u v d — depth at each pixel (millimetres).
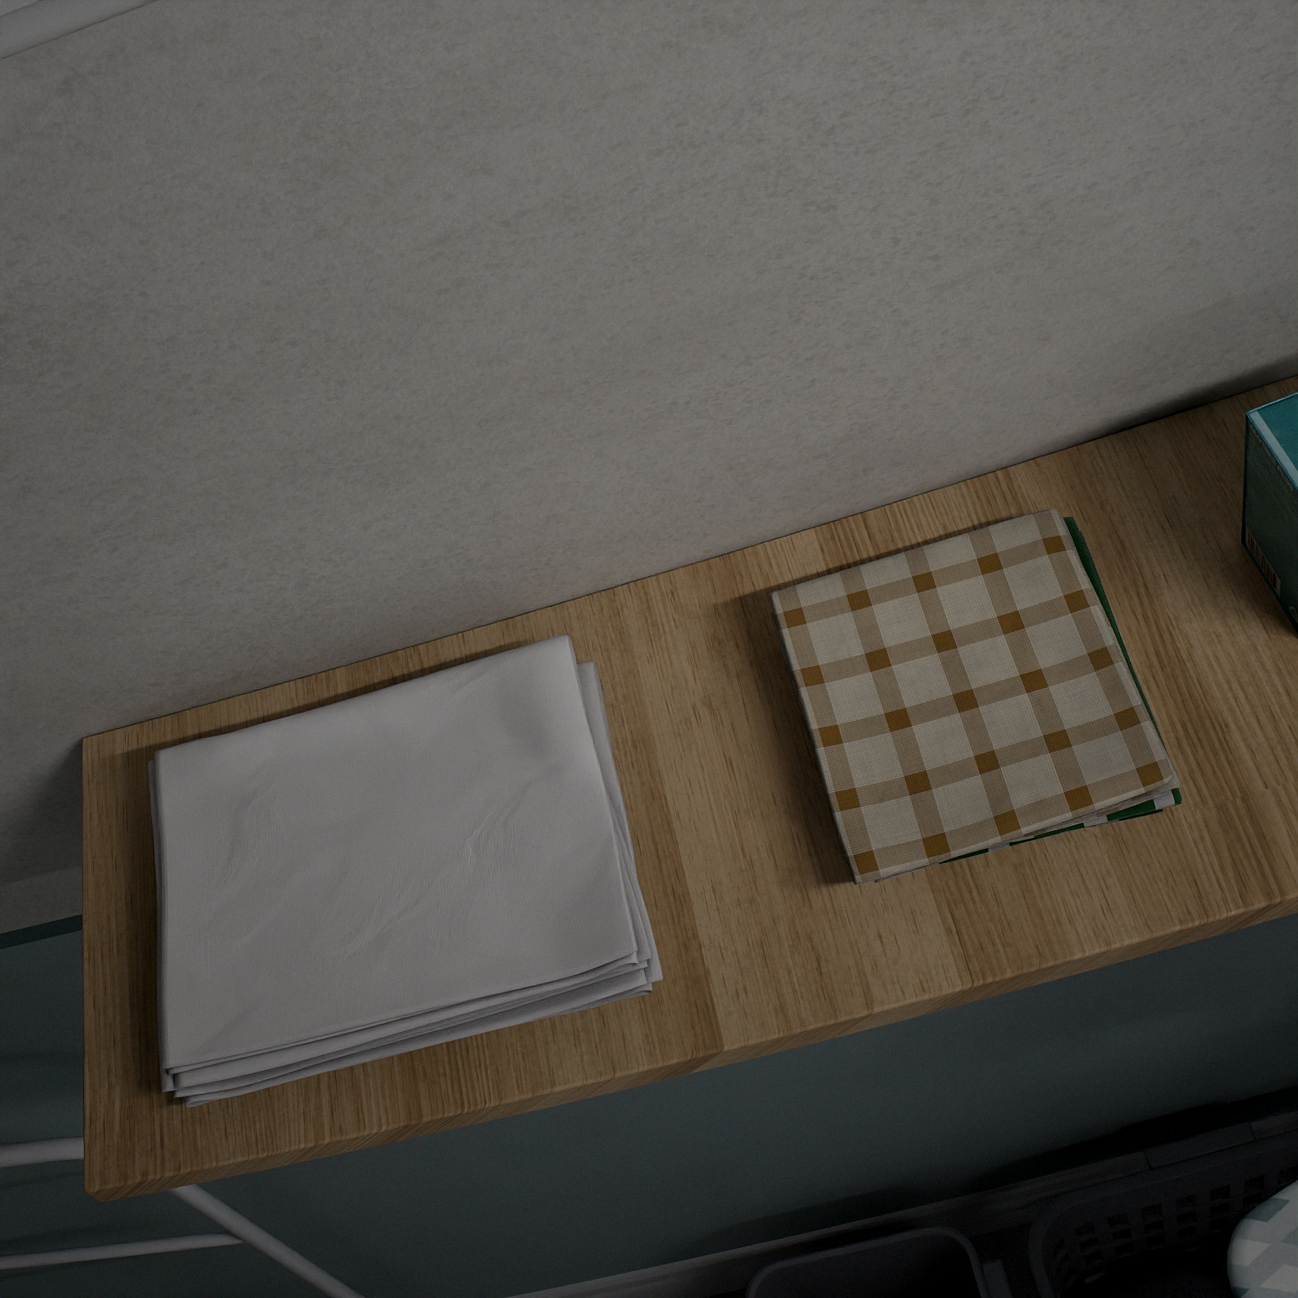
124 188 745
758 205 782
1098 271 832
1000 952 770
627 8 702
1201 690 812
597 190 768
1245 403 900
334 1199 1662
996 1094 1636
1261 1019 1577
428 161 748
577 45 712
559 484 907
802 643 877
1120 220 809
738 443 897
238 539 916
